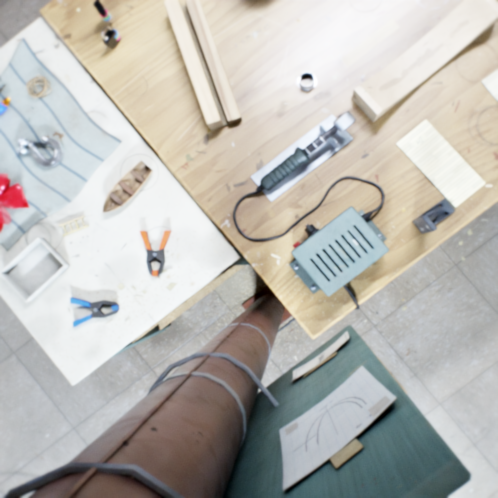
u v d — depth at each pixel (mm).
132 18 1177
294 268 1144
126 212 1189
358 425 385
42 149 1202
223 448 427
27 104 1206
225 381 565
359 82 1147
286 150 1150
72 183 1196
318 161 1146
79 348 1189
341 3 1153
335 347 722
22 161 1203
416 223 1112
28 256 1197
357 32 1150
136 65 1175
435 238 1132
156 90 1171
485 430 1897
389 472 295
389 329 1922
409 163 1138
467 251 1913
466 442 1899
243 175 1157
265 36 1161
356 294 1138
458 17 1104
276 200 1152
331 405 482
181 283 1179
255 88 1159
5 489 1985
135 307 1184
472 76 1135
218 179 1160
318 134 1147
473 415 1900
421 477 267
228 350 714
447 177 1129
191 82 1167
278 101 1156
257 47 1161
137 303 1184
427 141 1133
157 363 1965
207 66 1159
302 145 1148
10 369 1994
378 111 1084
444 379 1908
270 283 1149
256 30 1162
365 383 468
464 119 1134
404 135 1140
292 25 1158
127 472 294
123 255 1188
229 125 1161
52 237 1197
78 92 1201
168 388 492
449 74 1138
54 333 1192
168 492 292
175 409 424
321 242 1072
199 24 1144
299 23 1157
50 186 1199
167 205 1185
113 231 1190
